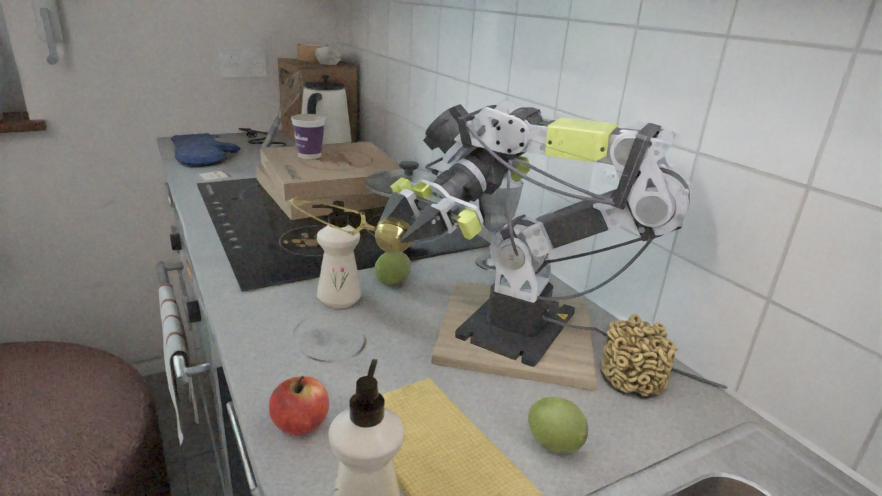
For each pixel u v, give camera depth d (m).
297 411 0.622
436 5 1.308
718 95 0.718
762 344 0.715
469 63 1.221
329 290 0.893
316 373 0.757
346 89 1.782
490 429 0.678
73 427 1.321
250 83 1.875
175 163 1.568
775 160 0.666
